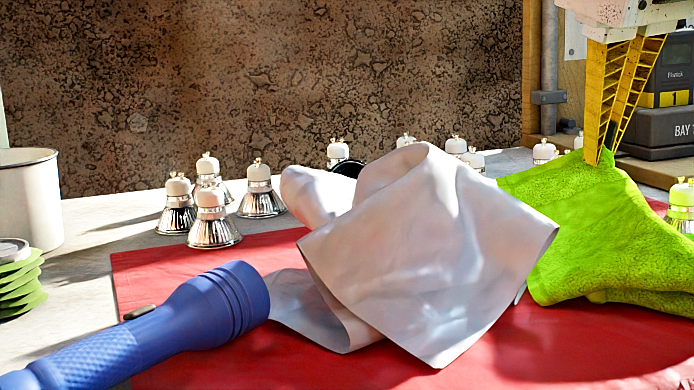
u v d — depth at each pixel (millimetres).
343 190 605
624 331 491
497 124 1723
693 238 615
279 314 518
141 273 637
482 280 511
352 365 464
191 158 1475
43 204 692
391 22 1603
